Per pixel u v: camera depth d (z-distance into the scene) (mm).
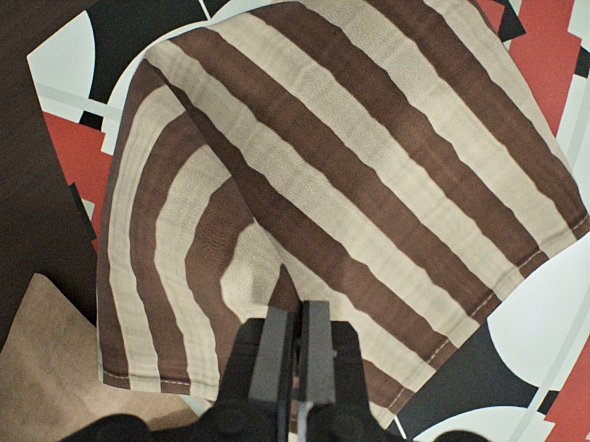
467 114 118
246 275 90
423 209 131
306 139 117
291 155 117
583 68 123
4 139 150
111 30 139
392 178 127
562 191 117
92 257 151
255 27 118
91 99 142
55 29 142
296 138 116
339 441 50
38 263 155
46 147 148
